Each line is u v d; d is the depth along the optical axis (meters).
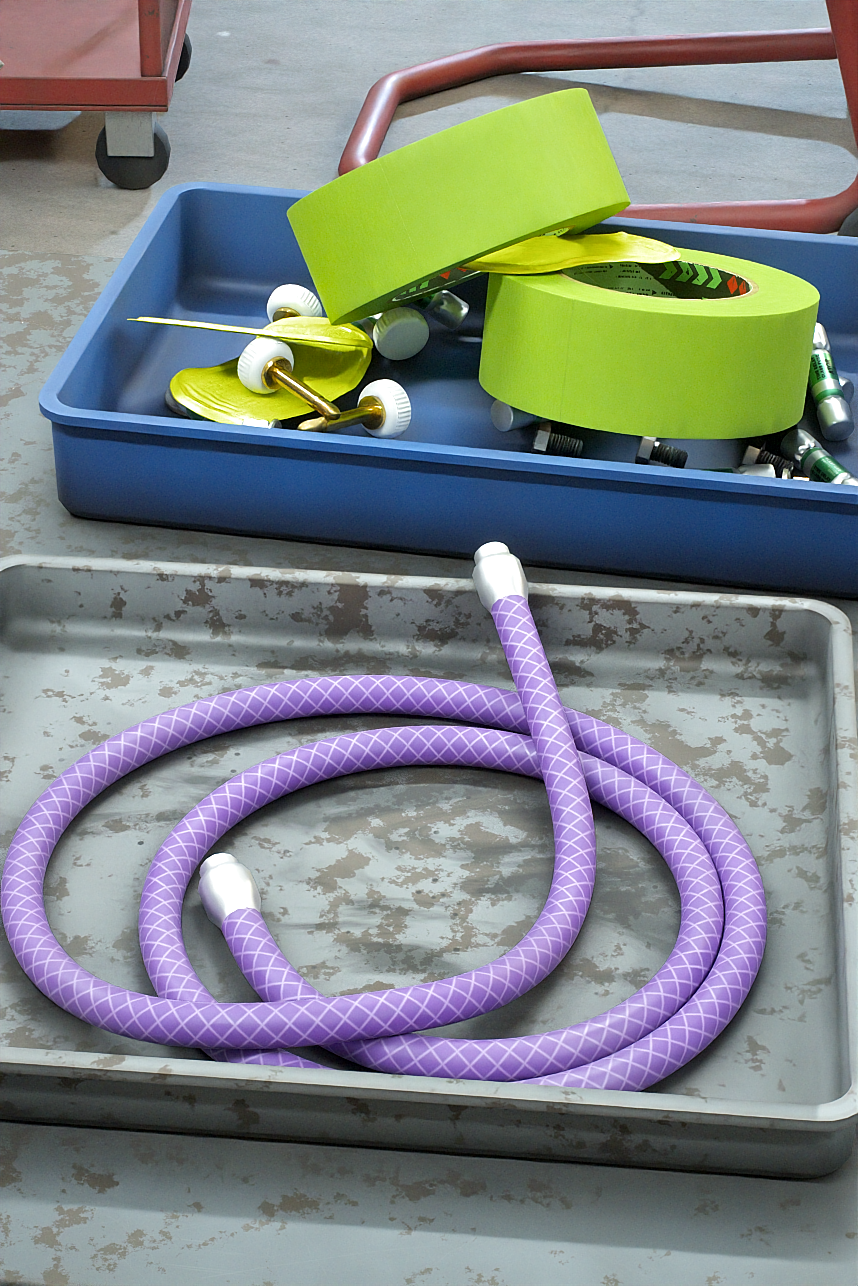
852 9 2.273
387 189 1.030
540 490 0.997
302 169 2.600
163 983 0.807
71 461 1.029
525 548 1.013
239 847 0.877
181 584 0.964
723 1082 0.789
